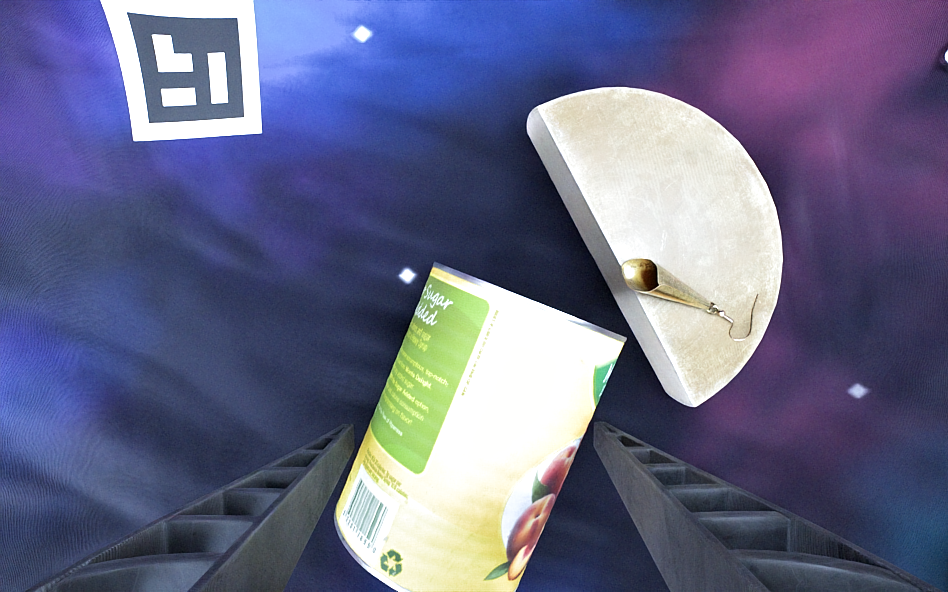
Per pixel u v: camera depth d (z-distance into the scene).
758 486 0.224
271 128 0.215
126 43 0.213
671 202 0.188
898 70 0.212
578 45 0.211
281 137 0.215
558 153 0.189
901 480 0.223
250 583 0.092
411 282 0.219
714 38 0.211
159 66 0.213
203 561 0.085
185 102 0.214
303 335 0.221
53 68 0.214
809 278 0.217
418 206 0.217
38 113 0.216
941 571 0.225
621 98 0.186
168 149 0.216
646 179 0.187
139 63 0.213
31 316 0.221
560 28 0.211
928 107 0.212
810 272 0.217
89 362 0.223
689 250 0.189
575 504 0.225
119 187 0.217
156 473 0.226
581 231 0.213
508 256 0.218
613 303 0.219
